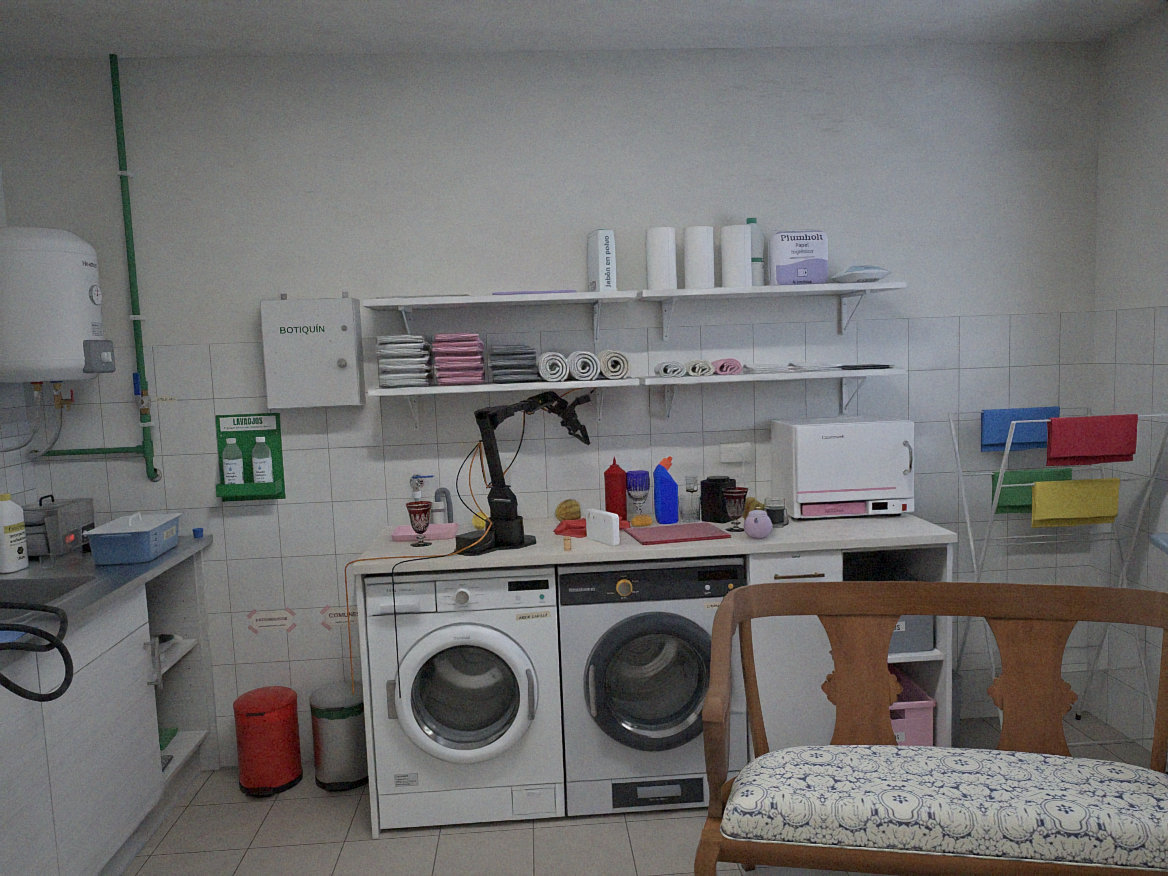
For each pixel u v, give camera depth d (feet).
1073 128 10.817
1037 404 11.139
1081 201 10.915
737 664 9.291
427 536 9.762
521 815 9.313
